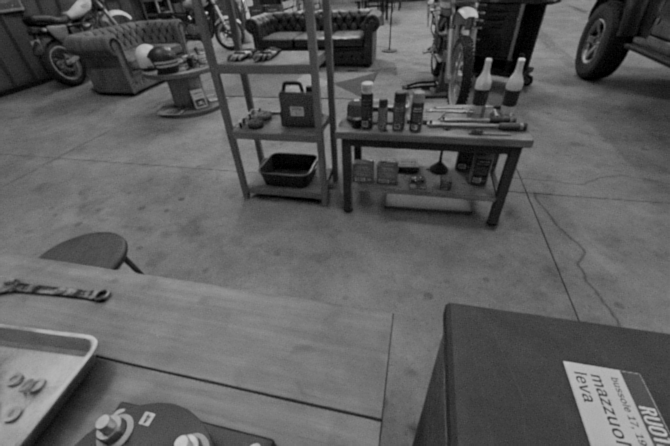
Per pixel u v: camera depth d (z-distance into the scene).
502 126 1.675
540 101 3.573
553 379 0.263
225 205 2.281
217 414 0.350
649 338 0.286
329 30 1.839
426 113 1.934
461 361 0.279
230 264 1.817
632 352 0.277
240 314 0.450
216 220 2.147
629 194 2.146
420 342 1.388
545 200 2.140
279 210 2.201
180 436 0.261
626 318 1.429
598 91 3.732
